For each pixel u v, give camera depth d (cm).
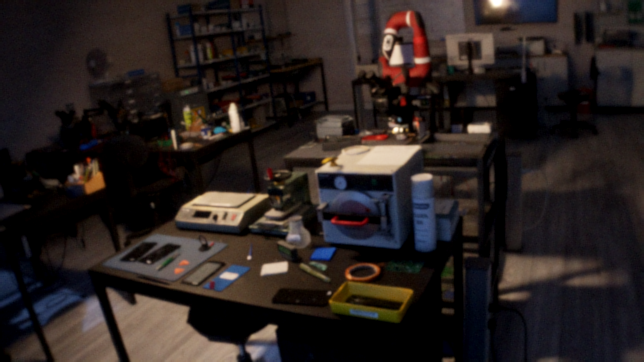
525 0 666.9
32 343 244.2
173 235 177.9
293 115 867.1
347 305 114.0
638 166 403.4
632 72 587.2
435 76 562.3
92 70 477.3
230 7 639.6
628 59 584.4
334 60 840.8
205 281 140.2
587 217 319.1
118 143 322.8
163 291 141.0
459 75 549.6
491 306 161.7
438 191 407.8
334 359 124.5
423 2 741.3
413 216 142.1
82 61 486.3
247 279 138.9
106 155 326.8
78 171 256.9
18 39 415.2
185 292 135.9
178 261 154.7
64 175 423.4
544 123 576.8
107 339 245.2
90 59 473.6
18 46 416.0
